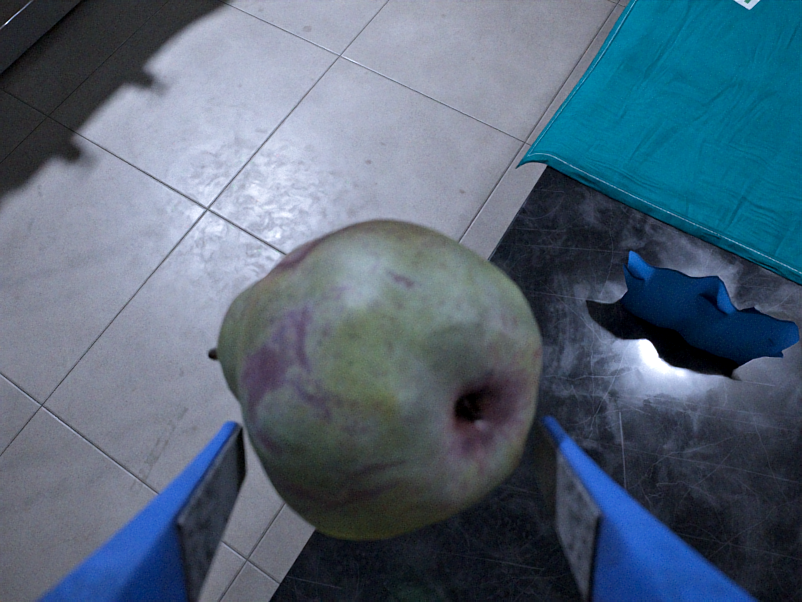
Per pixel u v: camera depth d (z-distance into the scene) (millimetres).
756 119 527
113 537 92
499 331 119
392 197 1487
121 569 84
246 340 132
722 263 474
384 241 123
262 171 1528
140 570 86
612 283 470
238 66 1669
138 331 1366
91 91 1651
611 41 576
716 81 544
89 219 1487
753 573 387
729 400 432
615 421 428
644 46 560
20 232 1479
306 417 113
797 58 553
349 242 126
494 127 1562
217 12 1755
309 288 123
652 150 516
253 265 1424
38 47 1724
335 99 1613
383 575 393
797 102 533
